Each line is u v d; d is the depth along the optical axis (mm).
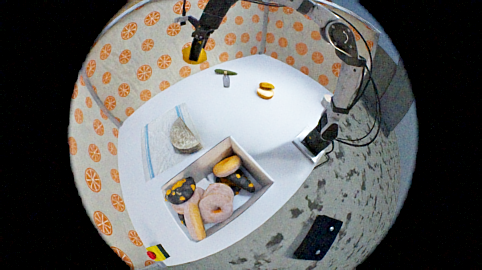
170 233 216
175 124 401
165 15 230
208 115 487
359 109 1999
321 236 595
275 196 316
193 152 392
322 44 458
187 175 254
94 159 127
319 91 635
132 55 275
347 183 1040
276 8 456
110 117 344
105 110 281
